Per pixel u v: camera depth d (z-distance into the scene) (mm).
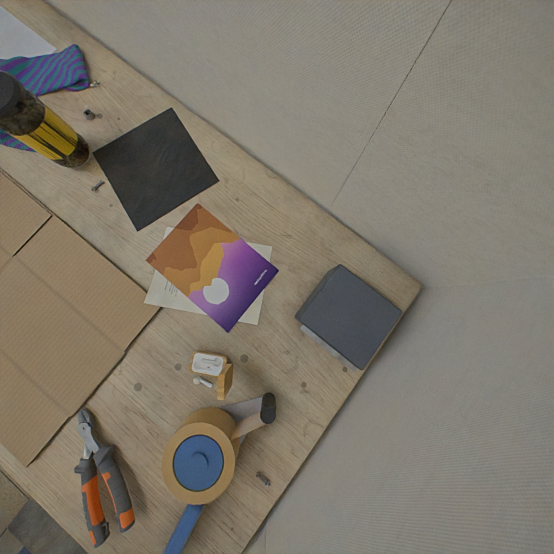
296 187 438
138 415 369
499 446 179
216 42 273
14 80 302
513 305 249
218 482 308
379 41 169
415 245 341
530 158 167
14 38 463
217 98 368
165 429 366
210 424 318
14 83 301
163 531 347
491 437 187
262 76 269
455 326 301
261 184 425
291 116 292
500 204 208
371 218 359
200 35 281
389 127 218
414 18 147
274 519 361
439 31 145
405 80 178
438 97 173
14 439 356
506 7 121
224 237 409
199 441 315
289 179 430
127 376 377
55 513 349
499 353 227
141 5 307
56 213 414
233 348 384
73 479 355
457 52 147
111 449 348
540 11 116
